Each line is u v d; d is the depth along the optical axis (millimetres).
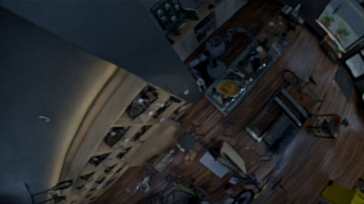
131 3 541
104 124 1336
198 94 2869
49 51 584
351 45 1352
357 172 1267
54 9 252
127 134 2001
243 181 2684
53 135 1067
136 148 2665
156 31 829
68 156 1362
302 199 2061
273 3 2994
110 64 1202
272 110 2744
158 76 1278
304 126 2448
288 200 2216
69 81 925
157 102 1845
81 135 1368
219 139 2990
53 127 1018
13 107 419
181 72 1564
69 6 307
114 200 3537
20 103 494
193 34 2797
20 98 481
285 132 2436
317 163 2145
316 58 2485
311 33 2560
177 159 3181
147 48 895
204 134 3097
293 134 2372
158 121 2536
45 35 472
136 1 551
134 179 3423
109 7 473
